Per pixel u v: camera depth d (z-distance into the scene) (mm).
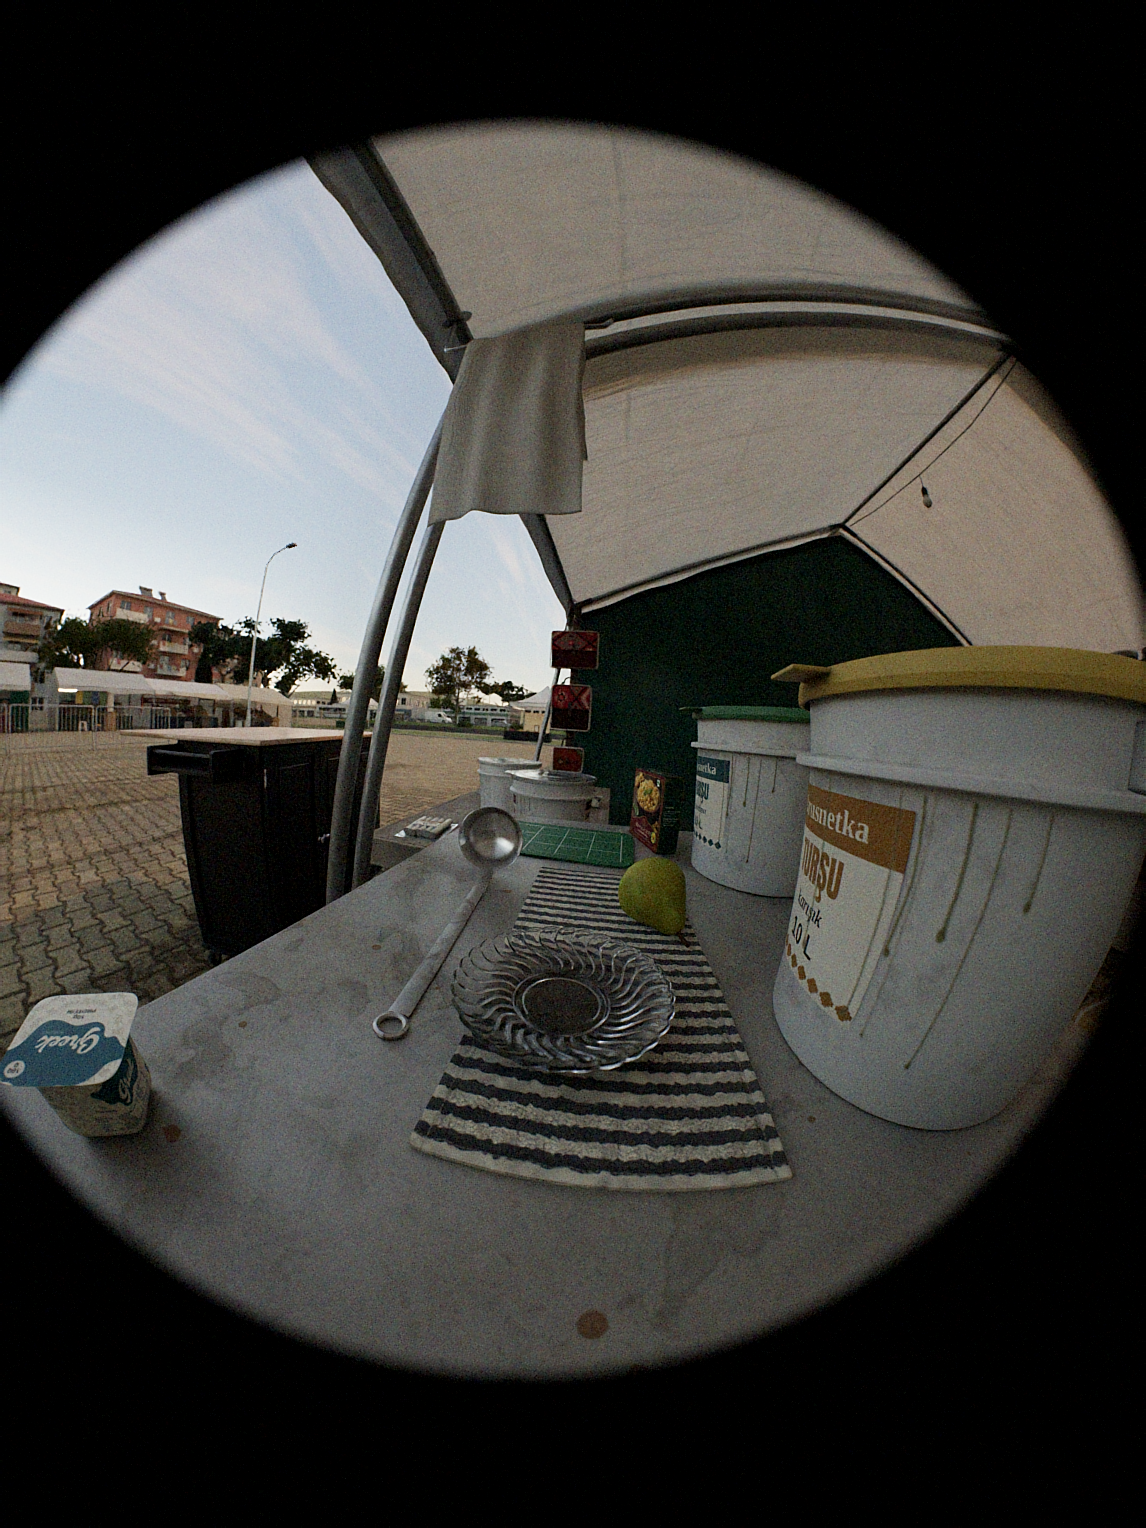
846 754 146
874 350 473
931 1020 75
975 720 76
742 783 396
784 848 363
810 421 912
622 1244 57
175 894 1317
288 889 1038
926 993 81
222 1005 152
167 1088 81
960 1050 59
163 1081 84
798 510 1699
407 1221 63
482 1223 67
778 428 974
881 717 121
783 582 2215
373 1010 188
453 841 562
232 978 179
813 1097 107
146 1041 100
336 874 719
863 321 362
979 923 68
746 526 1843
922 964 86
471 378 444
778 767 363
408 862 455
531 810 1038
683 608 2437
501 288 416
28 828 1249
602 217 244
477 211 219
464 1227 65
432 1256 50
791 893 364
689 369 711
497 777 1417
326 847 1330
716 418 935
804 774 348
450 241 277
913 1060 75
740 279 367
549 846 562
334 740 1425
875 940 112
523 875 447
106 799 2367
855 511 1754
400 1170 86
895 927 103
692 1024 183
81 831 1562
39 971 466
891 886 109
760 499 1501
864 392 691
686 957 261
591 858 514
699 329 531
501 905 362
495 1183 86
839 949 132
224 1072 107
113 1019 72
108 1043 60
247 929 962
